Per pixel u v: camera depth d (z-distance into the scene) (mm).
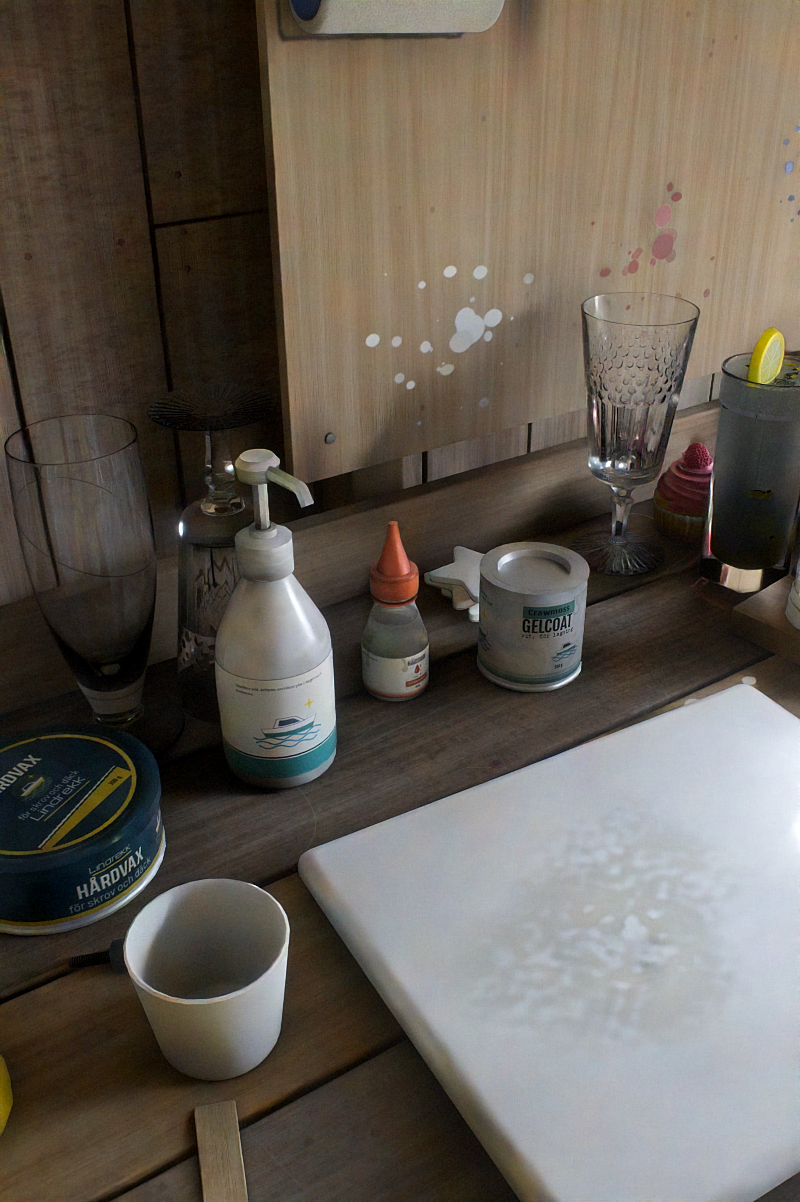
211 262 752
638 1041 484
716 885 563
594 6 756
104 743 631
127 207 703
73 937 570
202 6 677
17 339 701
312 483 877
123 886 582
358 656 789
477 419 858
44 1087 494
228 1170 458
